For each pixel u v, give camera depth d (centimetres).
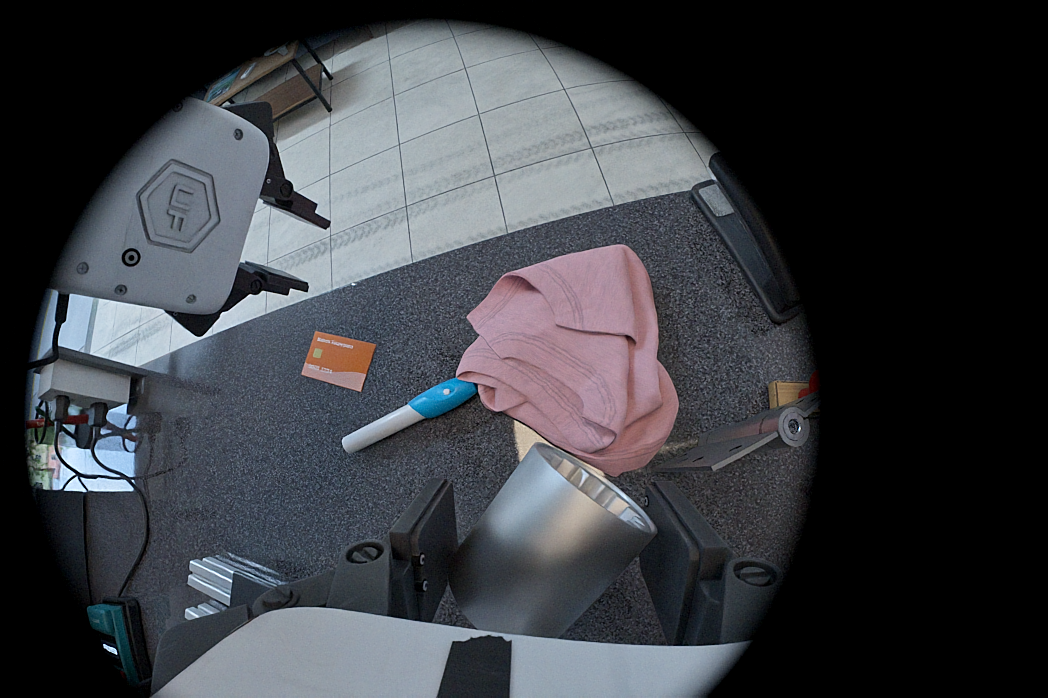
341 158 171.8
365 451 35.4
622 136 120.6
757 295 24.4
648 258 28.4
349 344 38.0
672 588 7.4
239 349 44.3
